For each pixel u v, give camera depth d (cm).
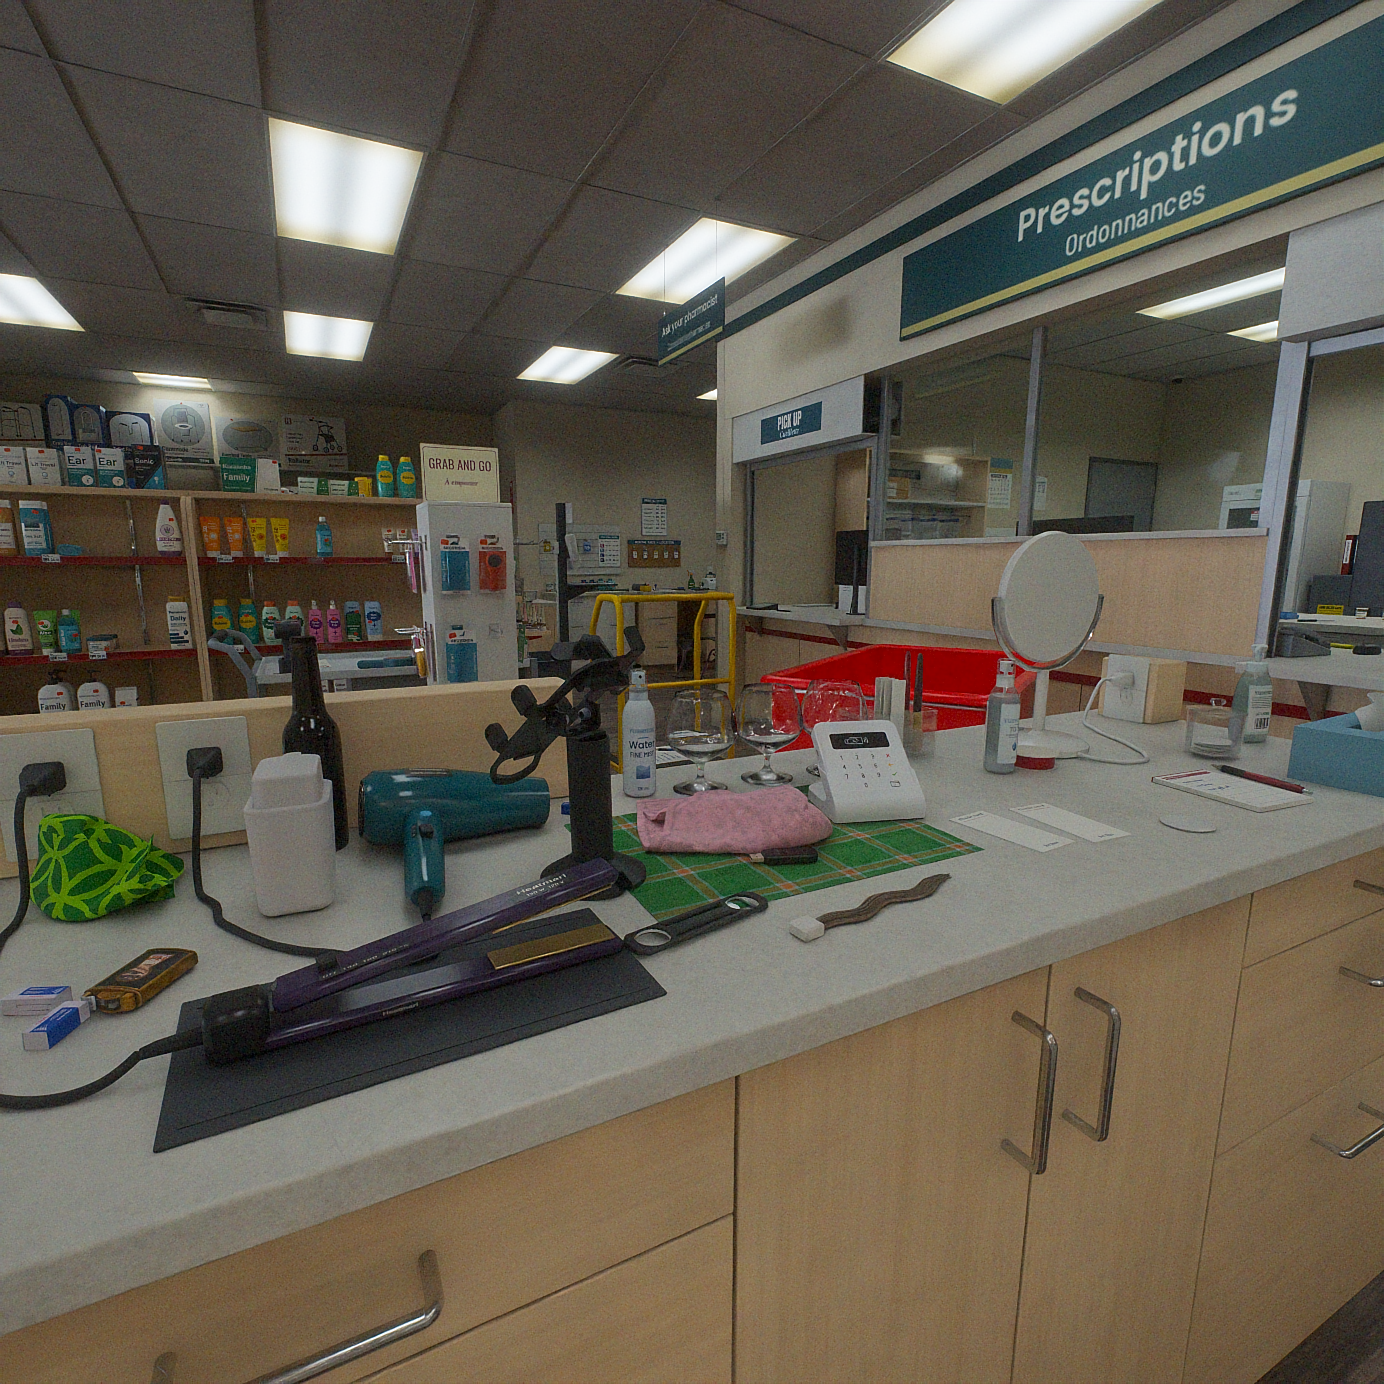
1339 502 579.6
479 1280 45.7
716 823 80.4
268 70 252.8
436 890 63.8
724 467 504.7
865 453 518.1
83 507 320.9
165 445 686.6
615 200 343.9
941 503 554.6
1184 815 88.8
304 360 617.4
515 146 299.0
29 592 317.3
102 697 313.0
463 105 272.1
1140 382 681.6
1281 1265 101.0
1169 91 237.5
